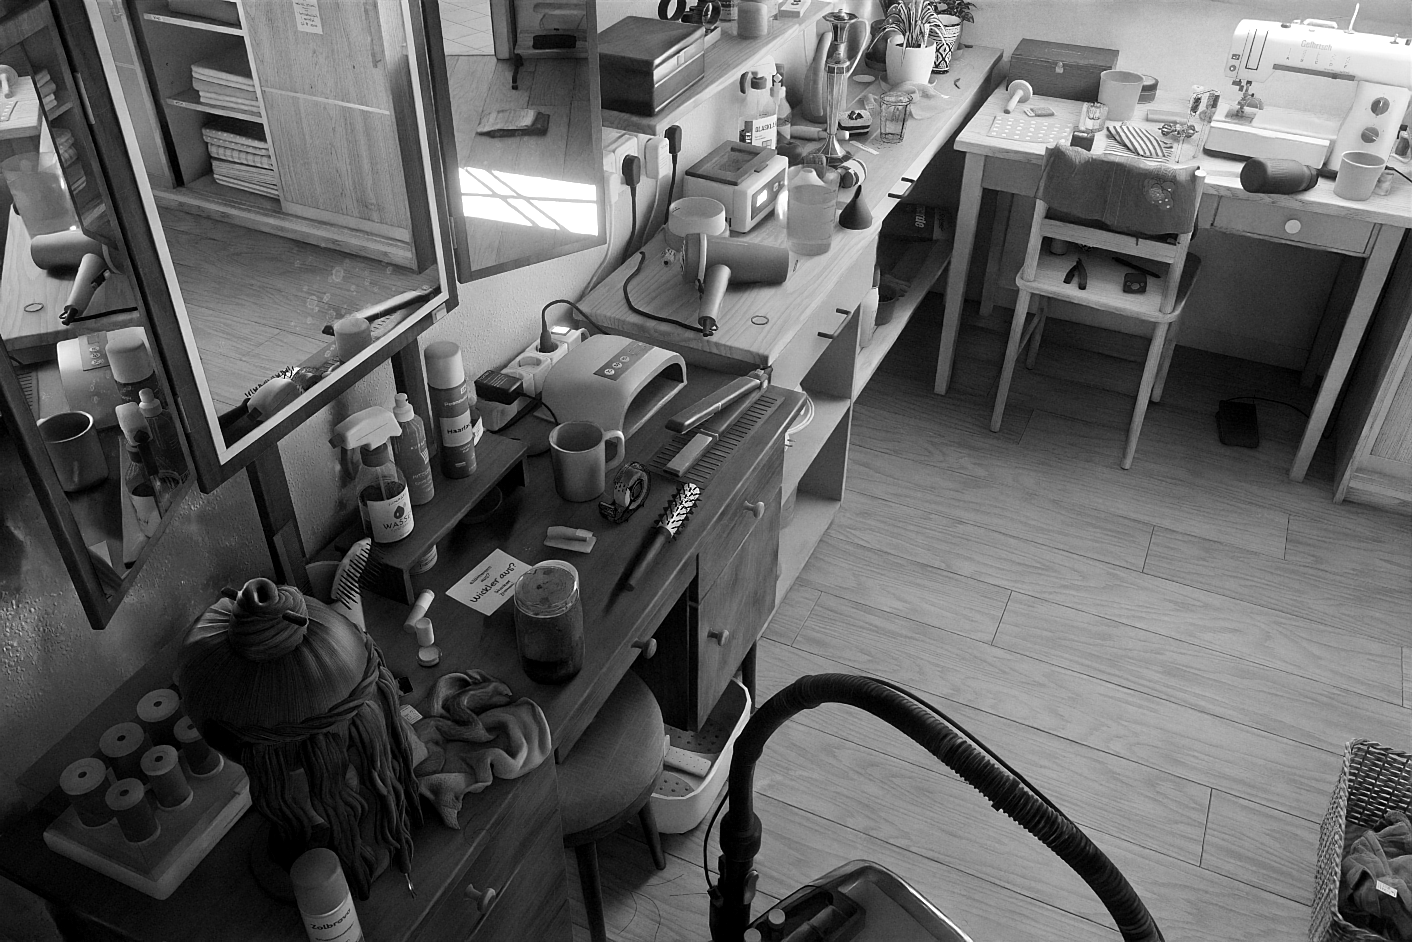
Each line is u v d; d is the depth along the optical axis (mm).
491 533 1641
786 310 2078
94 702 1343
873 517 2882
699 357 2036
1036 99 3110
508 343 1967
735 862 1593
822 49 2704
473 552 1608
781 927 1652
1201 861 2104
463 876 1272
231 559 1489
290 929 1153
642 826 1997
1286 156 2711
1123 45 3178
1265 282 3355
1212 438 3165
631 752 1703
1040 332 3358
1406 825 2025
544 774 1401
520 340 2000
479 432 1686
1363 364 3074
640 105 1831
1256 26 2666
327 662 1023
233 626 1003
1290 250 3278
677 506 1642
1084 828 2157
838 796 2211
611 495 1713
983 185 2948
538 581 1367
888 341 3058
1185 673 2471
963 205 2992
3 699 1228
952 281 3120
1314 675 2469
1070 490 2975
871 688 1207
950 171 3580
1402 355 2677
